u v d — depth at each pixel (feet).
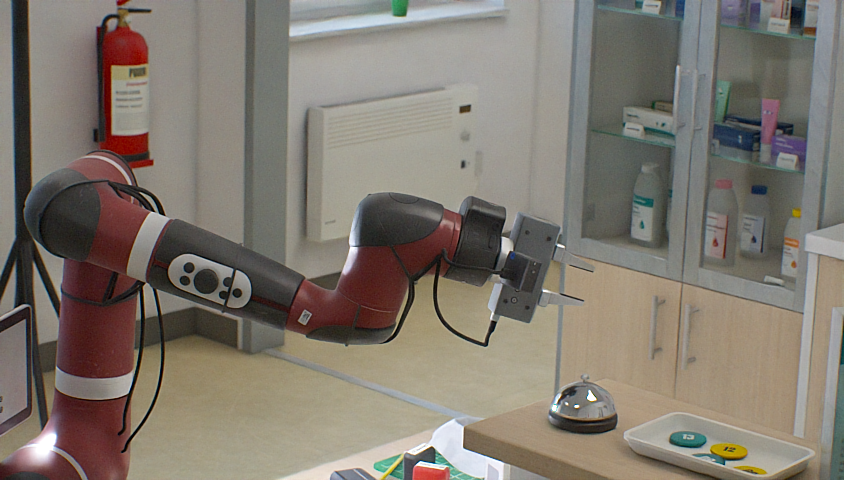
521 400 19.561
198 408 19.033
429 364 20.535
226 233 20.671
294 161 21.837
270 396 19.428
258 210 20.339
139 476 17.329
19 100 17.922
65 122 19.508
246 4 19.861
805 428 14.463
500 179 24.411
